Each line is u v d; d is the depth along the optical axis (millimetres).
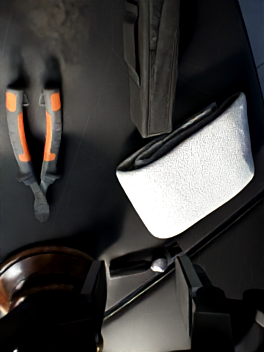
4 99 291
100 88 321
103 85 320
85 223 425
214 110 379
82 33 281
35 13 254
